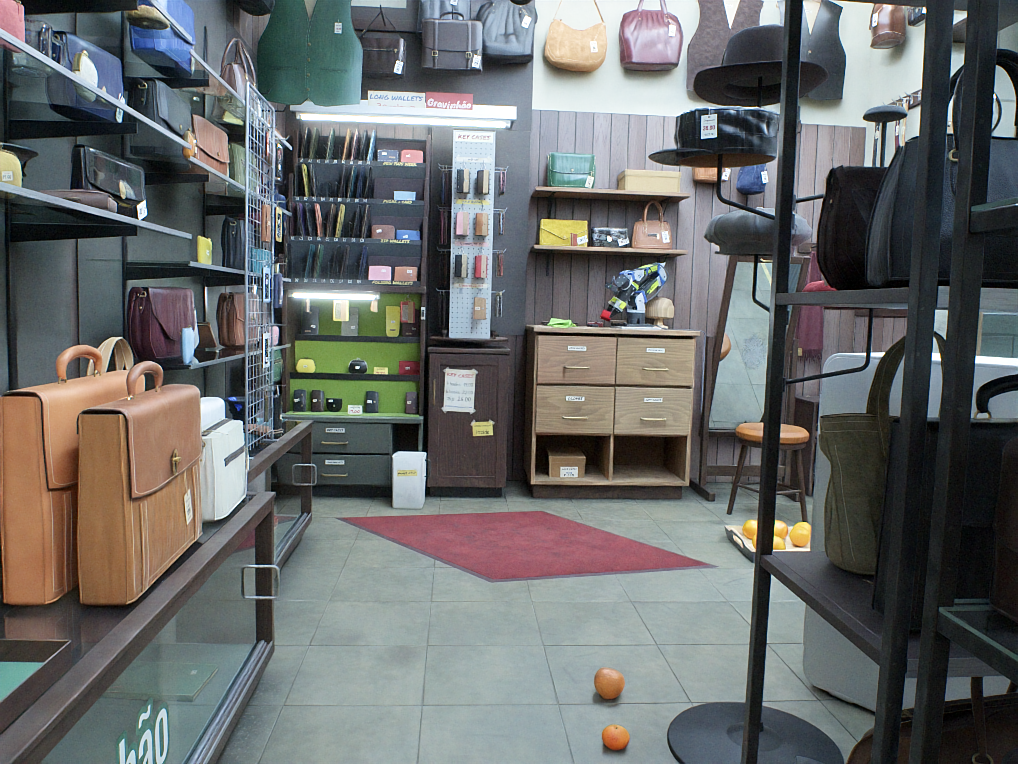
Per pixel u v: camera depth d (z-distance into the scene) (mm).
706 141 1489
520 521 3472
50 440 1130
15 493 1118
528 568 2841
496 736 1717
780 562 1250
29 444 1113
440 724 1760
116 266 2076
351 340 4030
